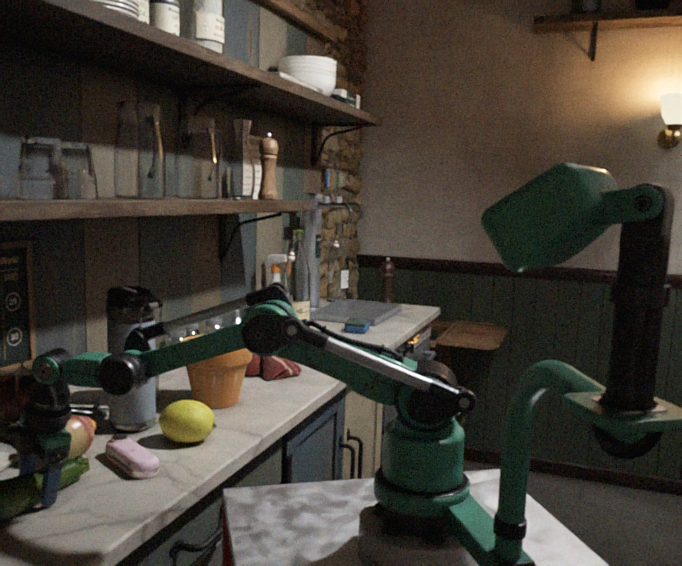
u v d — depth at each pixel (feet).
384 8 10.442
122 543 2.647
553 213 1.284
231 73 4.881
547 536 2.772
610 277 9.750
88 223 4.699
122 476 3.218
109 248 4.930
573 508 9.308
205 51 4.439
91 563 2.483
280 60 6.923
